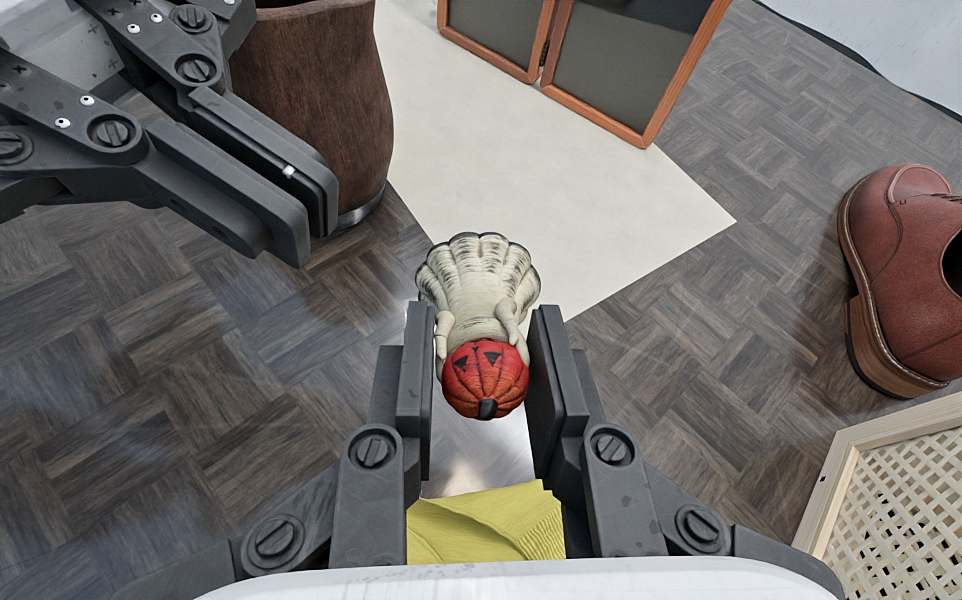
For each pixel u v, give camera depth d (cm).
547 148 47.8
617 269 41.0
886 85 65.2
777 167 52.0
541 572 6.3
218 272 35.2
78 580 24.8
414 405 9.6
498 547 27.9
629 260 41.8
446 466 30.5
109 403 29.4
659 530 8.3
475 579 6.1
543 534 28.2
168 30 11.9
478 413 11.1
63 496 26.6
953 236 36.2
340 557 7.5
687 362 37.3
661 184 47.6
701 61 61.1
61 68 11.9
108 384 30.0
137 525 26.4
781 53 65.4
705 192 48.0
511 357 11.4
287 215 11.1
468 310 13.0
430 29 55.6
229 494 27.8
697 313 39.9
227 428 29.7
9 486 26.4
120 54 12.5
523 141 47.9
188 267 35.0
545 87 51.5
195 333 32.5
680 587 6.2
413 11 57.1
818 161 53.7
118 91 14.1
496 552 27.7
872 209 45.1
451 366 11.5
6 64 10.4
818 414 36.6
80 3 11.6
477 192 43.3
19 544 25.2
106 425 28.7
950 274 41.4
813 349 39.8
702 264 42.9
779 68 63.2
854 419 36.9
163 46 11.7
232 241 12.2
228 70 14.0
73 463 27.5
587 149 48.7
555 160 47.1
